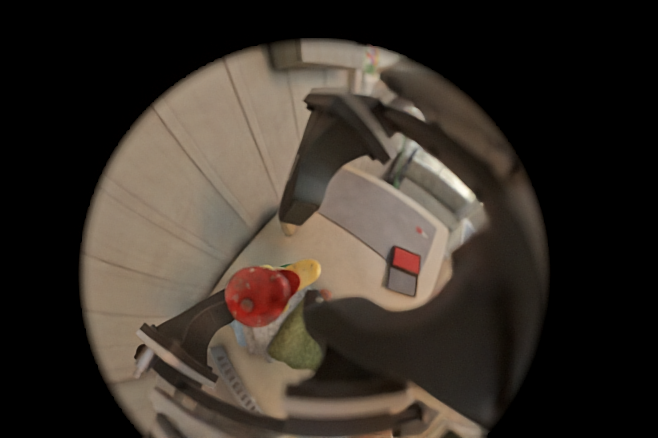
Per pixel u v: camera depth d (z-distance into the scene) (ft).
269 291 0.233
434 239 1.246
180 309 0.998
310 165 0.187
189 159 0.418
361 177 1.532
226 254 1.261
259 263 1.310
